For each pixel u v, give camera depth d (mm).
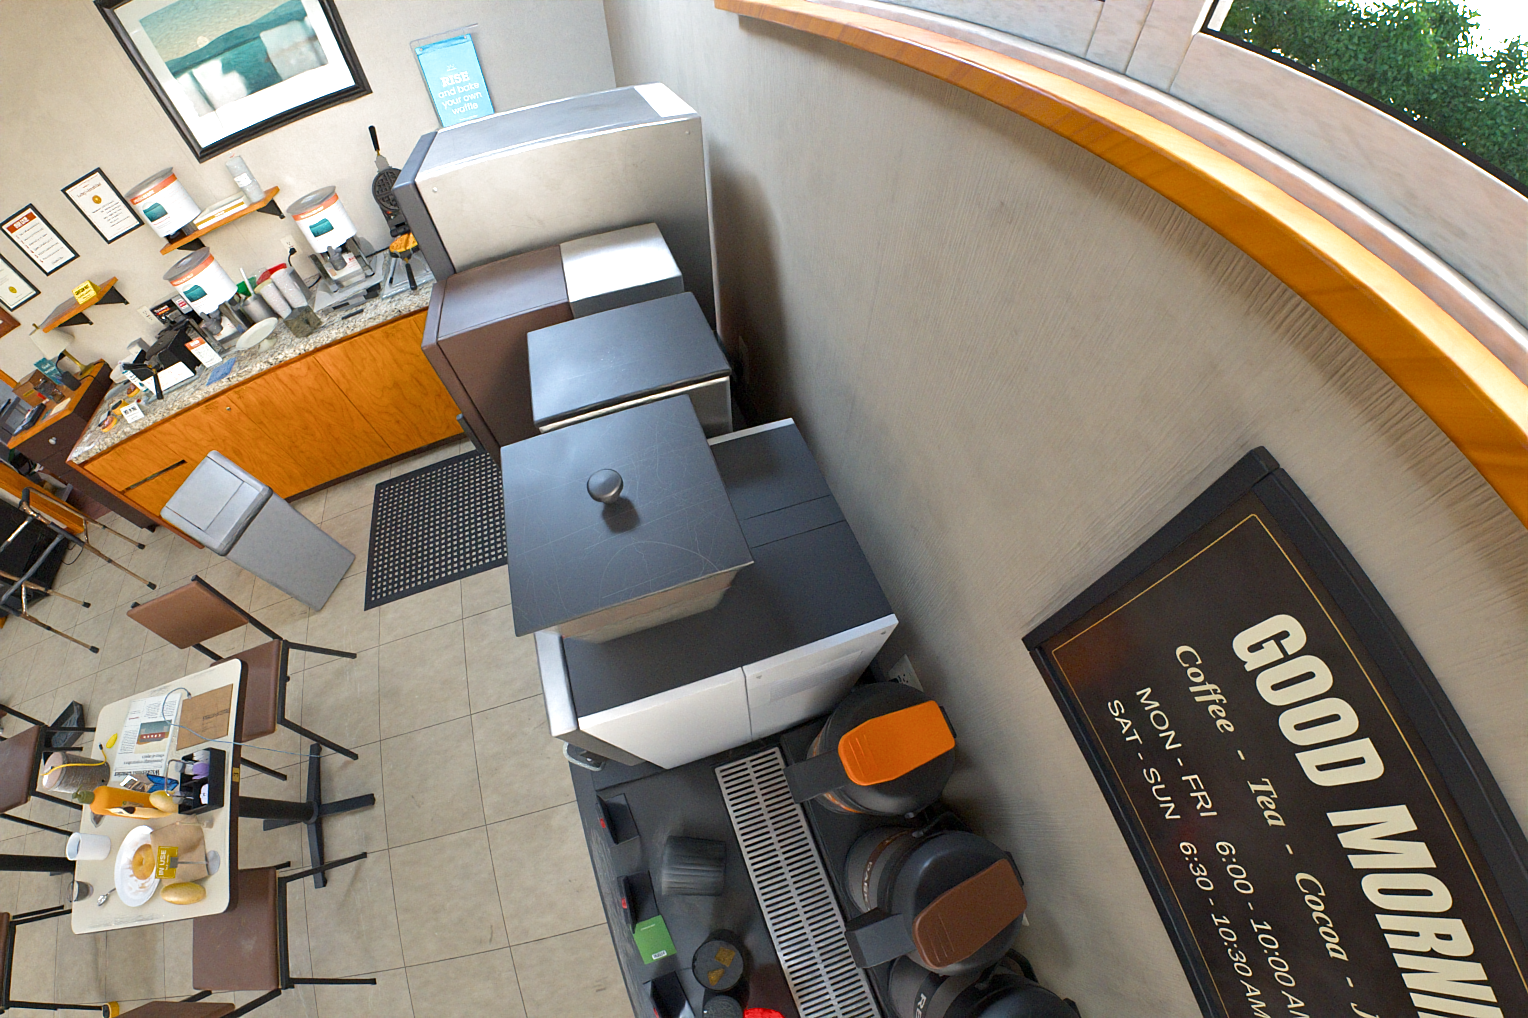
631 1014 1330
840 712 561
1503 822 103
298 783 1643
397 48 1392
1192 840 291
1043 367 344
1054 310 313
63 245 1216
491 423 773
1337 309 131
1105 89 228
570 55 1686
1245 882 246
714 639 503
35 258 1170
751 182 777
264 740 1719
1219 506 227
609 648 498
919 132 363
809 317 751
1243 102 184
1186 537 254
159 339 1546
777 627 509
